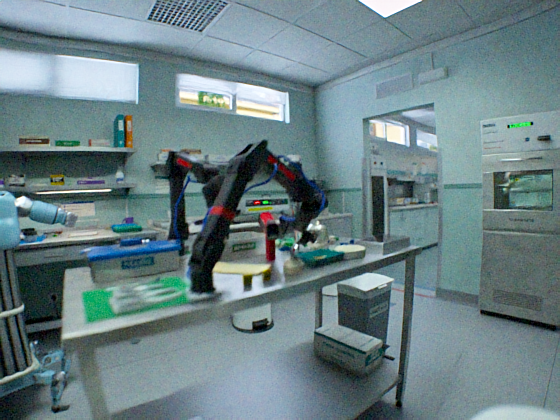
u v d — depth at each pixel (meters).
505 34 2.141
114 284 0.864
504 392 1.332
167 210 2.848
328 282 0.926
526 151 1.955
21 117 2.185
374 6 2.142
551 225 1.835
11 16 1.918
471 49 2.399
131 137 2.515
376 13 2.240
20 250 1.669
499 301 2.190
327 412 1.146
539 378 1.395
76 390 1.538
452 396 1.379
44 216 1.513
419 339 2.071
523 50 2.053
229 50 2.957
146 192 2.897
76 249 1.884
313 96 4.216
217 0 2.080
